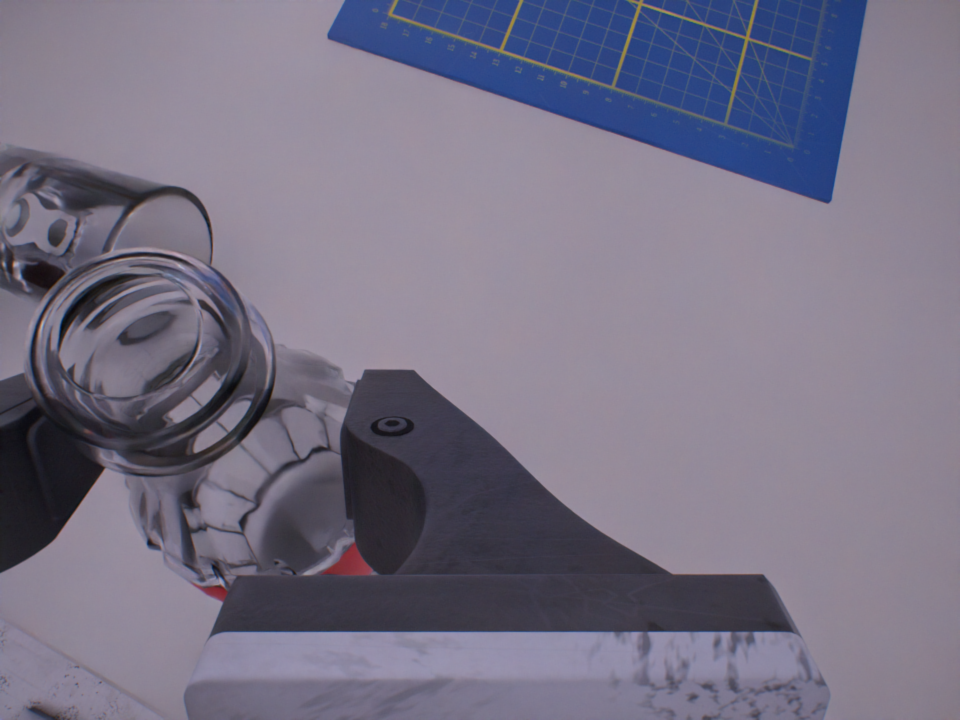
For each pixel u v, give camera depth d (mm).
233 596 54
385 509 98
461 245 279
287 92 295
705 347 274
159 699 218
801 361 276
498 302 272
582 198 291
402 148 291
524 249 281
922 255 297
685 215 293
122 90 288
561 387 263
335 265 271
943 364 281
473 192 287
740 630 51
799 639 51
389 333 264
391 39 305
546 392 262
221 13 305
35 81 286
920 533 257
